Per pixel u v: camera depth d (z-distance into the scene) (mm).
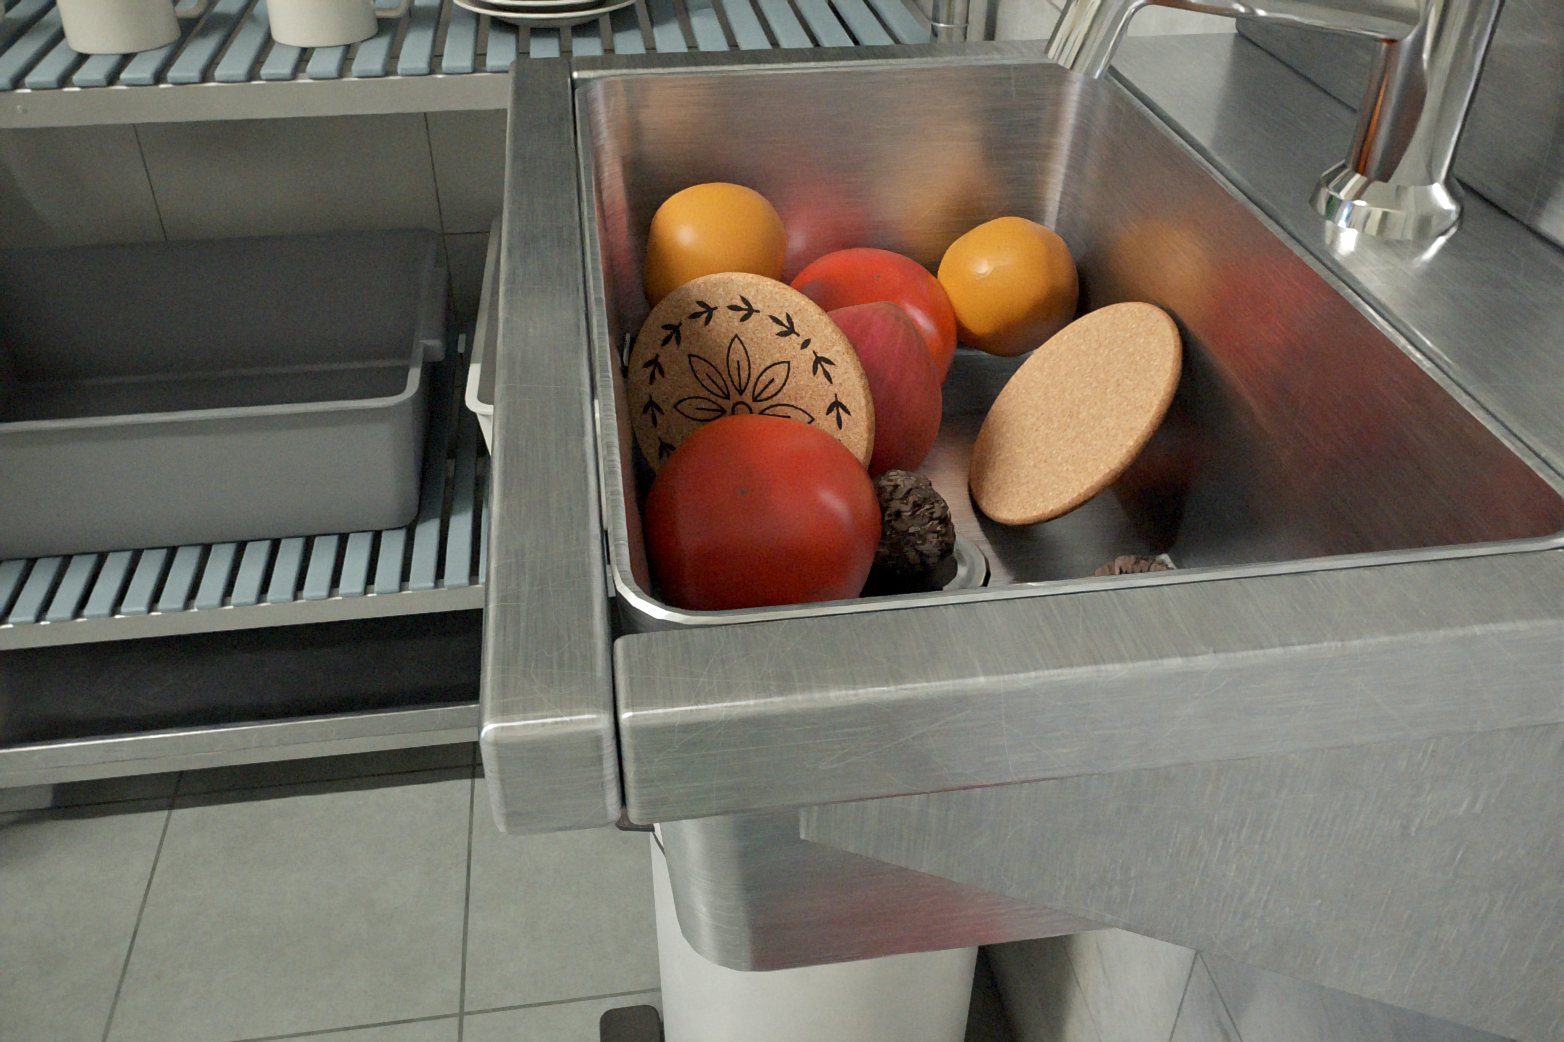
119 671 1361
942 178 579
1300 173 455
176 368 1441
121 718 1306
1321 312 394
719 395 480
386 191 1487
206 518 1185
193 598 1457
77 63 918
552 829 252
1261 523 430
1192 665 253
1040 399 520
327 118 1431
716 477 421
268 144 1437
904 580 480
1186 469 480
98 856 1297
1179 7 378
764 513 415
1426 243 409
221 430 1124
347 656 1383
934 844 280
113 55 920
